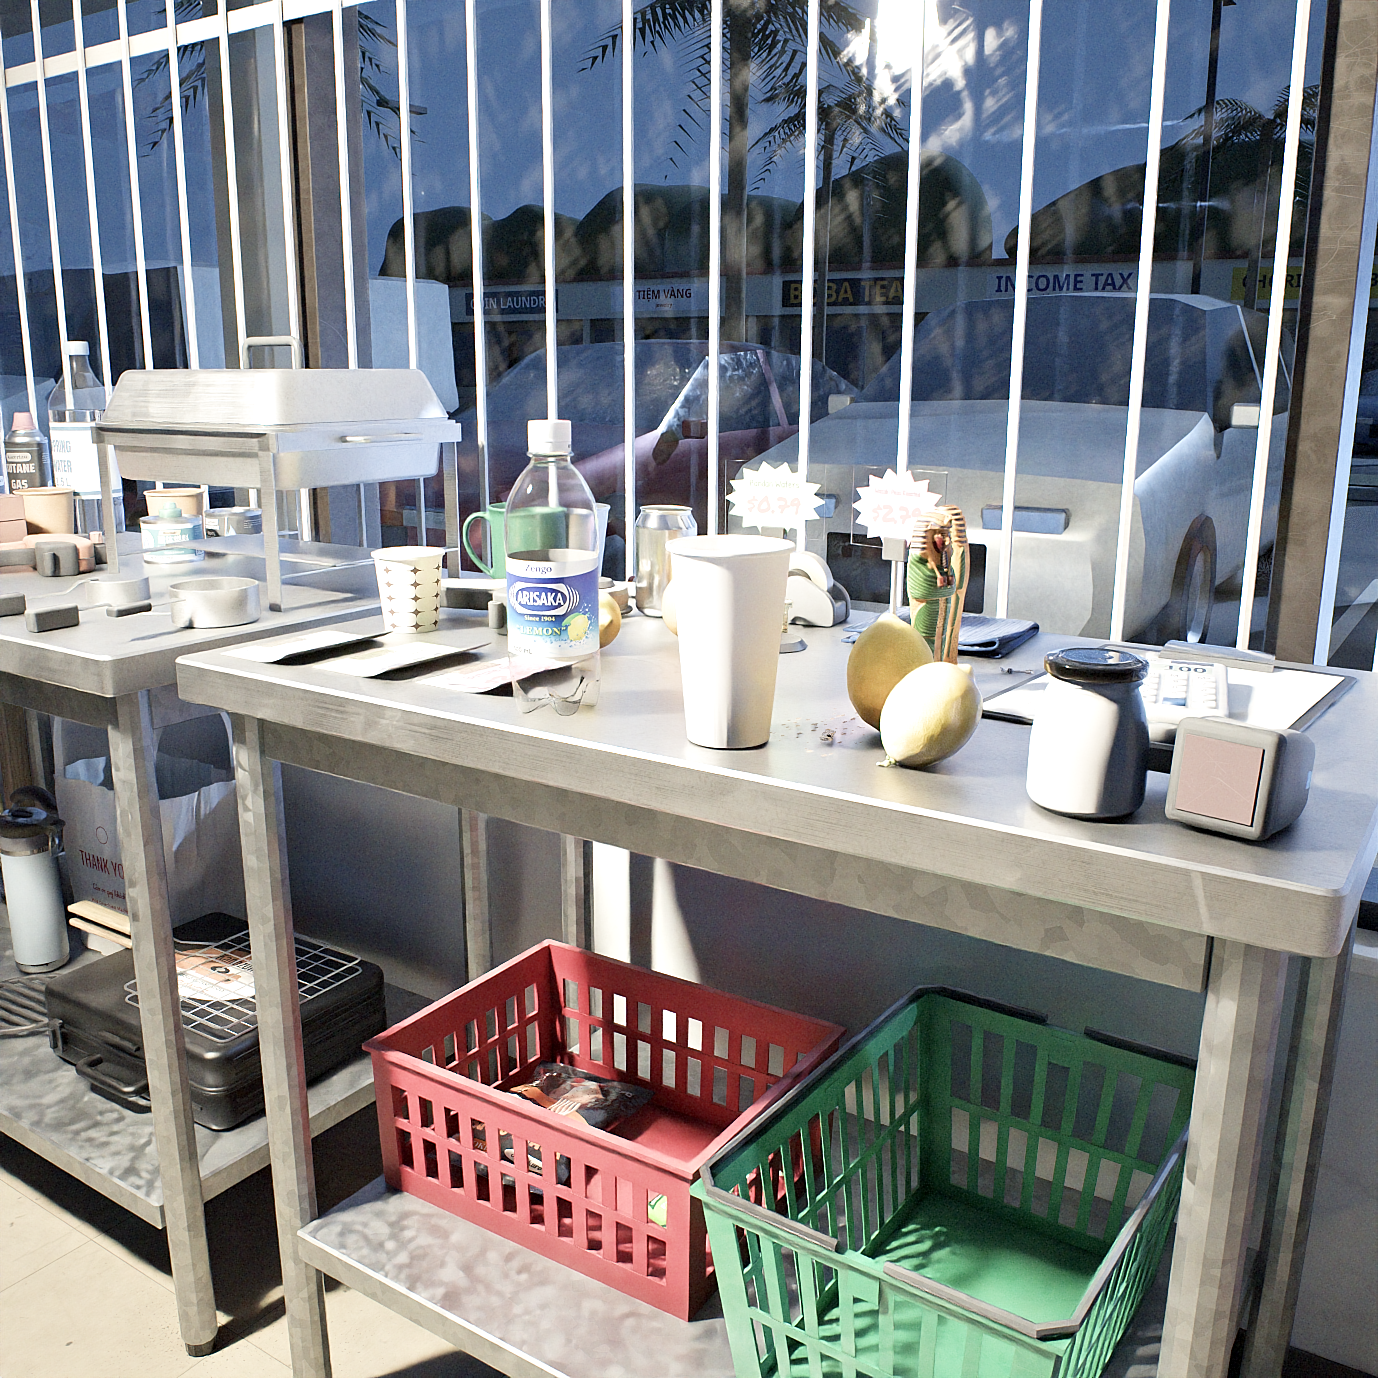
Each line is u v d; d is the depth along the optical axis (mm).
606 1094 1488
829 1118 1400
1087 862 727
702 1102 1499
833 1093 1199
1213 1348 778
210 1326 1473
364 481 1535
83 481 2050
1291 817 735
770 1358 1121
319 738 1145
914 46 1344
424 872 1984
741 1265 1034
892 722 845
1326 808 783
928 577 1009
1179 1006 1362
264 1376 1449
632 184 1575
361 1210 1341
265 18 1872
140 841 1317
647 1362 1135
